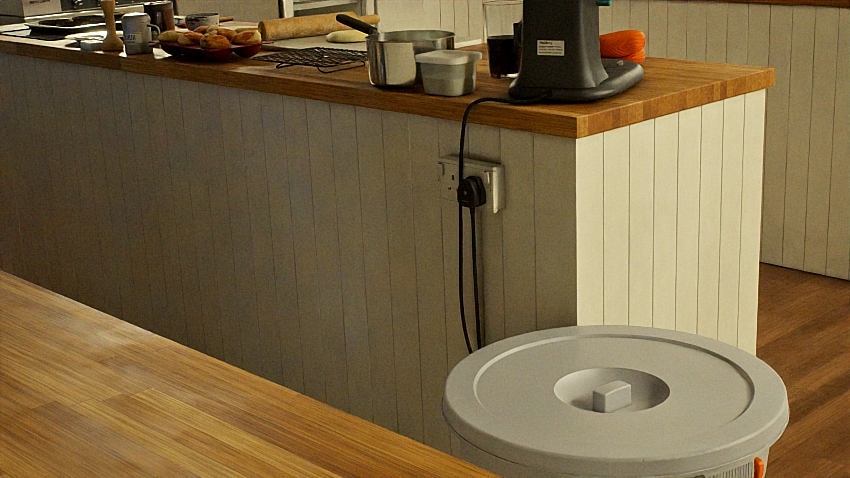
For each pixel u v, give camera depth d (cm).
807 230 412.0
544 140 219.0
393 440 92.9
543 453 174.1
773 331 364.9
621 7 445.2
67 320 121.9
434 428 259.0
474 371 202.9
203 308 313.9
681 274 244.4
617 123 219.3
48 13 560.9
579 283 221.7
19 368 110.1
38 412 100.6
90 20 373.5
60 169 352.1
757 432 177.4
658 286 239.5
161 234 320.4
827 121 397.9
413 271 252.4
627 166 225.6
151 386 104.9
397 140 246.9
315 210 271.3
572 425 183.6
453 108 231.8
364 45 303.9
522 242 228.6
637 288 234.7
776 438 181.3
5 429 97.7
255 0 638.1
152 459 91.5
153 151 314.0
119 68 314.3
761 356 346.9
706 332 254.8
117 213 334.4
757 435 177.3
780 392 190.0
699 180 243.1
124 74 315.5
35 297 129.2
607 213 223.9
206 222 303.8
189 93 296.3
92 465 91.0
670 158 234.8
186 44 298.4
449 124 235.2
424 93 240.5
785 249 419.6
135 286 336.5
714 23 419.4
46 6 559.7
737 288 260.3
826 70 394.2
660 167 233.0
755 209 259.8
